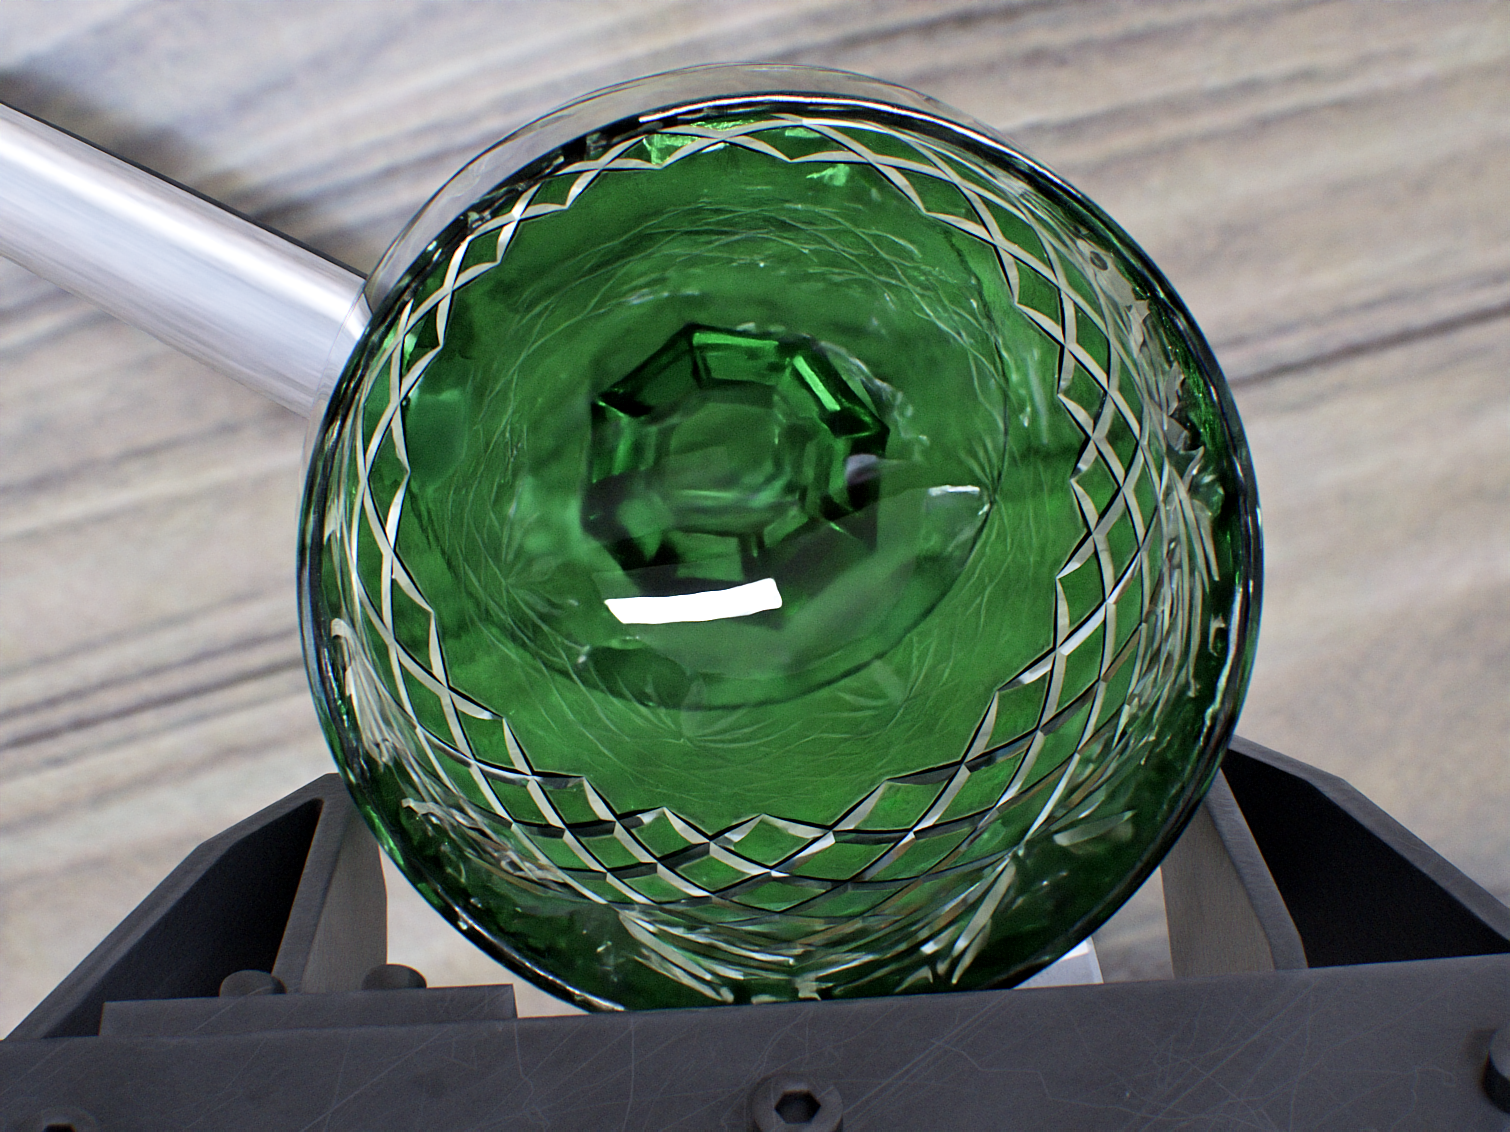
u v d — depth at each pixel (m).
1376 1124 0.137
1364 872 0.199
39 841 0.535
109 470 0.503
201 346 0.472
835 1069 0.141
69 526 0.507
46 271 0.465
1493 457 0.519
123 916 0.543
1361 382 0.511
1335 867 0.202
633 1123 0.139
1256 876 0.185
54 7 0.466
